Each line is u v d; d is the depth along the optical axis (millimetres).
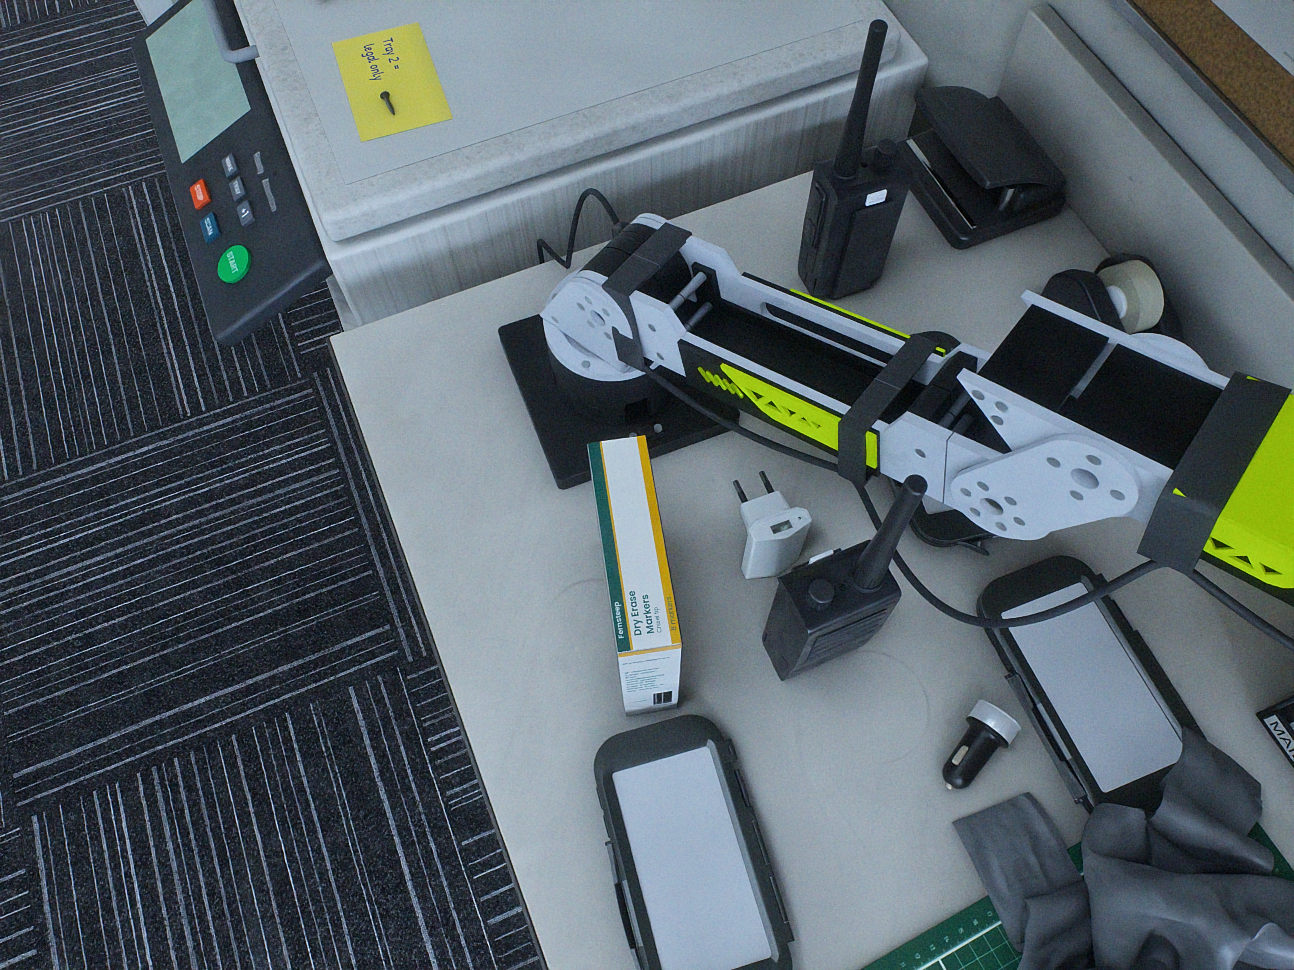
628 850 571
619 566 519
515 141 767
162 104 929
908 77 862
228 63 905
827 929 568
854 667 637
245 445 1758
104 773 1506
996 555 670
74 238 1974
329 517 1693
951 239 782
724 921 556
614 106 782
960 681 632
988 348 745
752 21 823
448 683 637
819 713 624
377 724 1534
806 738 617
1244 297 673
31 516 1701
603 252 592
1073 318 427
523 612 656
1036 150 782
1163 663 635
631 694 576
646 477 542
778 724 621
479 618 655
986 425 468
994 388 414
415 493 696
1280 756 609
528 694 632
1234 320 688
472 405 728
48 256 1955
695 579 665
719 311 605
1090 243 788
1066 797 599
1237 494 372
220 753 1517
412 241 786
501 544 678
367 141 768
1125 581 412
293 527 1685
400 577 1642
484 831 1461
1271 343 666
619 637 502
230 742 1524
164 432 1772
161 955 1393
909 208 807
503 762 613
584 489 696
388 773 1501
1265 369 679
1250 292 667
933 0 905
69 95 2153
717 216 805
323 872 1439
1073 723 603
